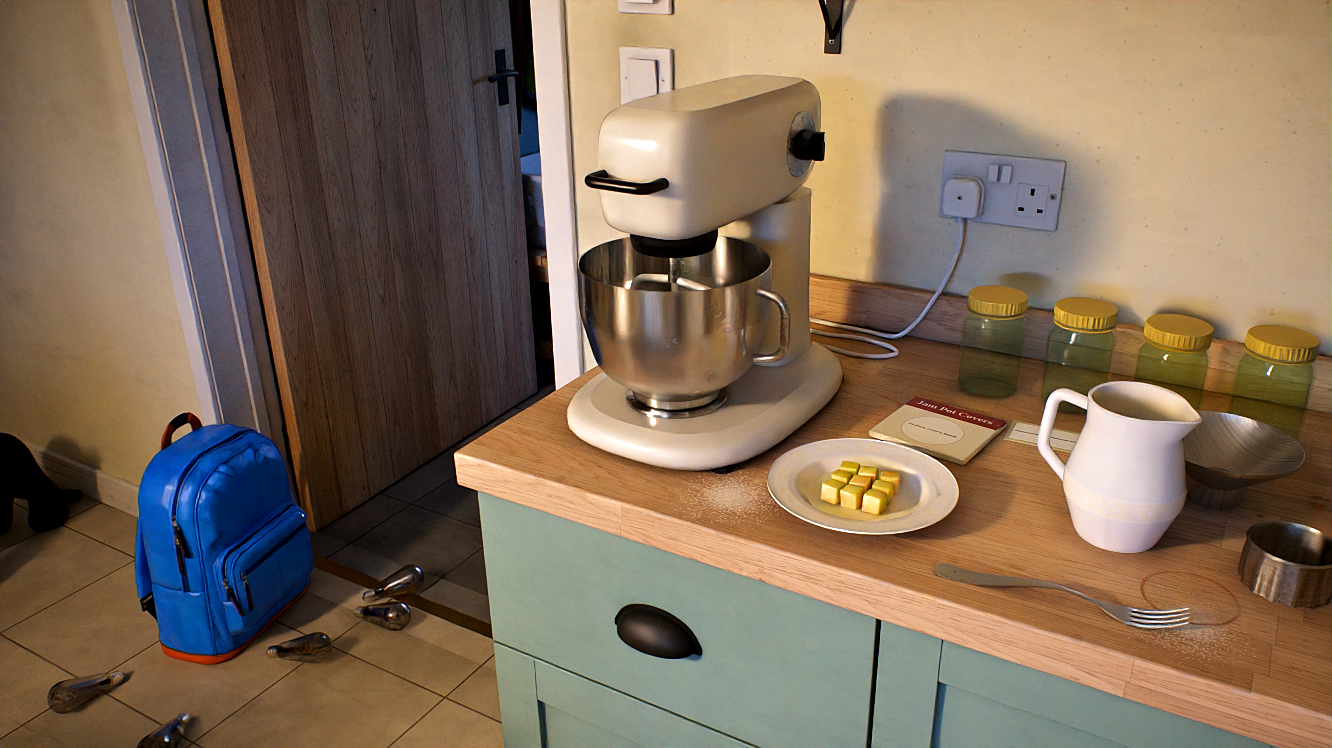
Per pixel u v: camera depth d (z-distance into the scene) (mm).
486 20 2817
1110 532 893
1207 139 1145
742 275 1138
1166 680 770
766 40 1366
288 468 2545
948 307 1331
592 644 1119
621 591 1066
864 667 938
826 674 964
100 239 2346
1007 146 1257
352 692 2077
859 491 962
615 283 1150
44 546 2580
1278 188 1127
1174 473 869
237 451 2132
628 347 1010
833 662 955
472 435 3104
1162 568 883
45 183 2380
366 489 2739
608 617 1090
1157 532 889
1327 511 963
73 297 2496
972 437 1091
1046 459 967
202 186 2192
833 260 1431
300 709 2034
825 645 953
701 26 1406
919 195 1335
